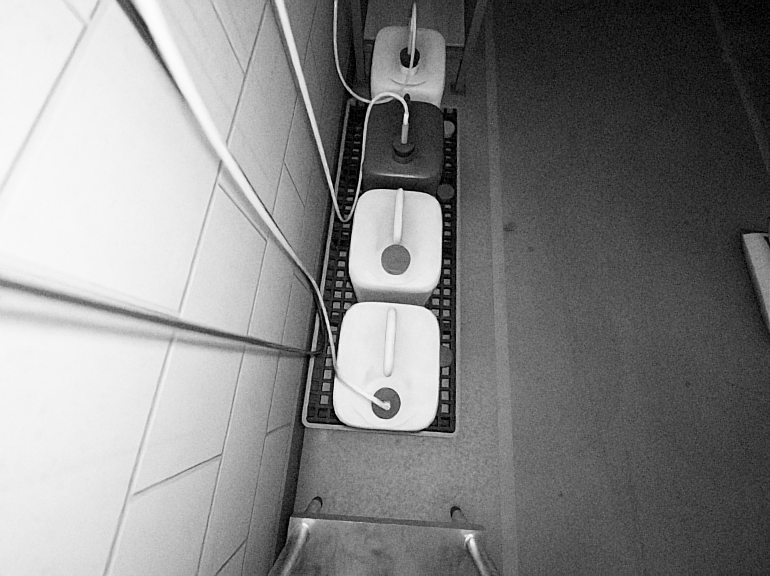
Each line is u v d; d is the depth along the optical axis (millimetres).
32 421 228
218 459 501
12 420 216
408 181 855
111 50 268
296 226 816
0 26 194
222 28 426
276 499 816
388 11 1426
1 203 201
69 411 255
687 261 1307
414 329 710
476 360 1160
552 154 1456
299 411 981
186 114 367
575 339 1194
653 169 1446
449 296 1105
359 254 764
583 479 1050
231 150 472
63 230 240
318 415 987
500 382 1138
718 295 1265
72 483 262
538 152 1457
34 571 237
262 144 577
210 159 421
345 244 1214
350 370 678
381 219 791
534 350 1177
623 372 1161
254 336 604
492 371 1149
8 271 207
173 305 369
